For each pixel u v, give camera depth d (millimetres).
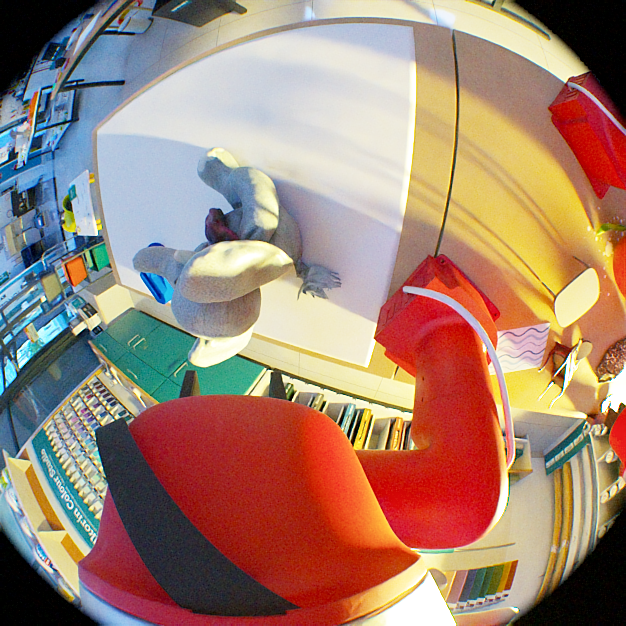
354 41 139
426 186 220
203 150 293
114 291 2120
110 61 677
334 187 264
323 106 209
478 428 112
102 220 512
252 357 1893
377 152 221
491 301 251
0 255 2817
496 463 88
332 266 324
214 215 256
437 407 147
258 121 244
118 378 1689
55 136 1250
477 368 159
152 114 275
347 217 279
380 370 389
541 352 239
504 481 79
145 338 1912
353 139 222
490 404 129
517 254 205
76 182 1017
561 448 916
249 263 157
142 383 1486
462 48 91
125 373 1535
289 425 51
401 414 1442
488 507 70
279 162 270
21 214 3359
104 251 1885
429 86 148
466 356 171
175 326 2194
